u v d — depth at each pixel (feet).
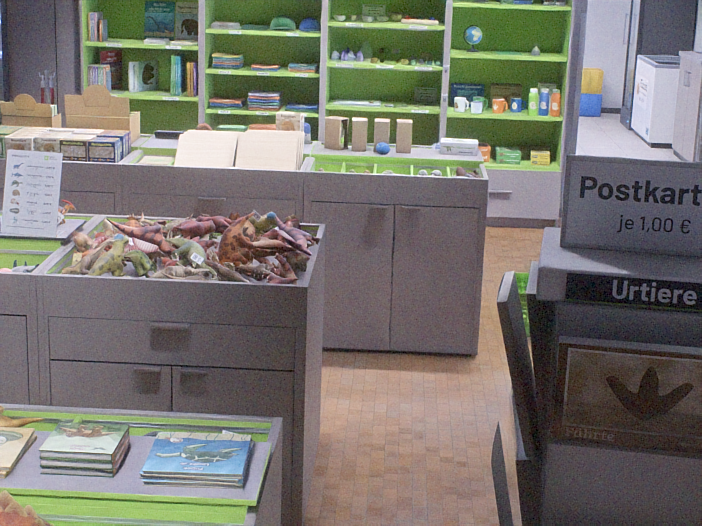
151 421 9.620
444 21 28.380
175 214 19.652
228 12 29.418
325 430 16.960
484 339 20.992
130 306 13.312
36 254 14.511
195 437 8.655
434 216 19.466
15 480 8.146
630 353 3.363
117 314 13.342
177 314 13.310
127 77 29.924
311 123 30.000
